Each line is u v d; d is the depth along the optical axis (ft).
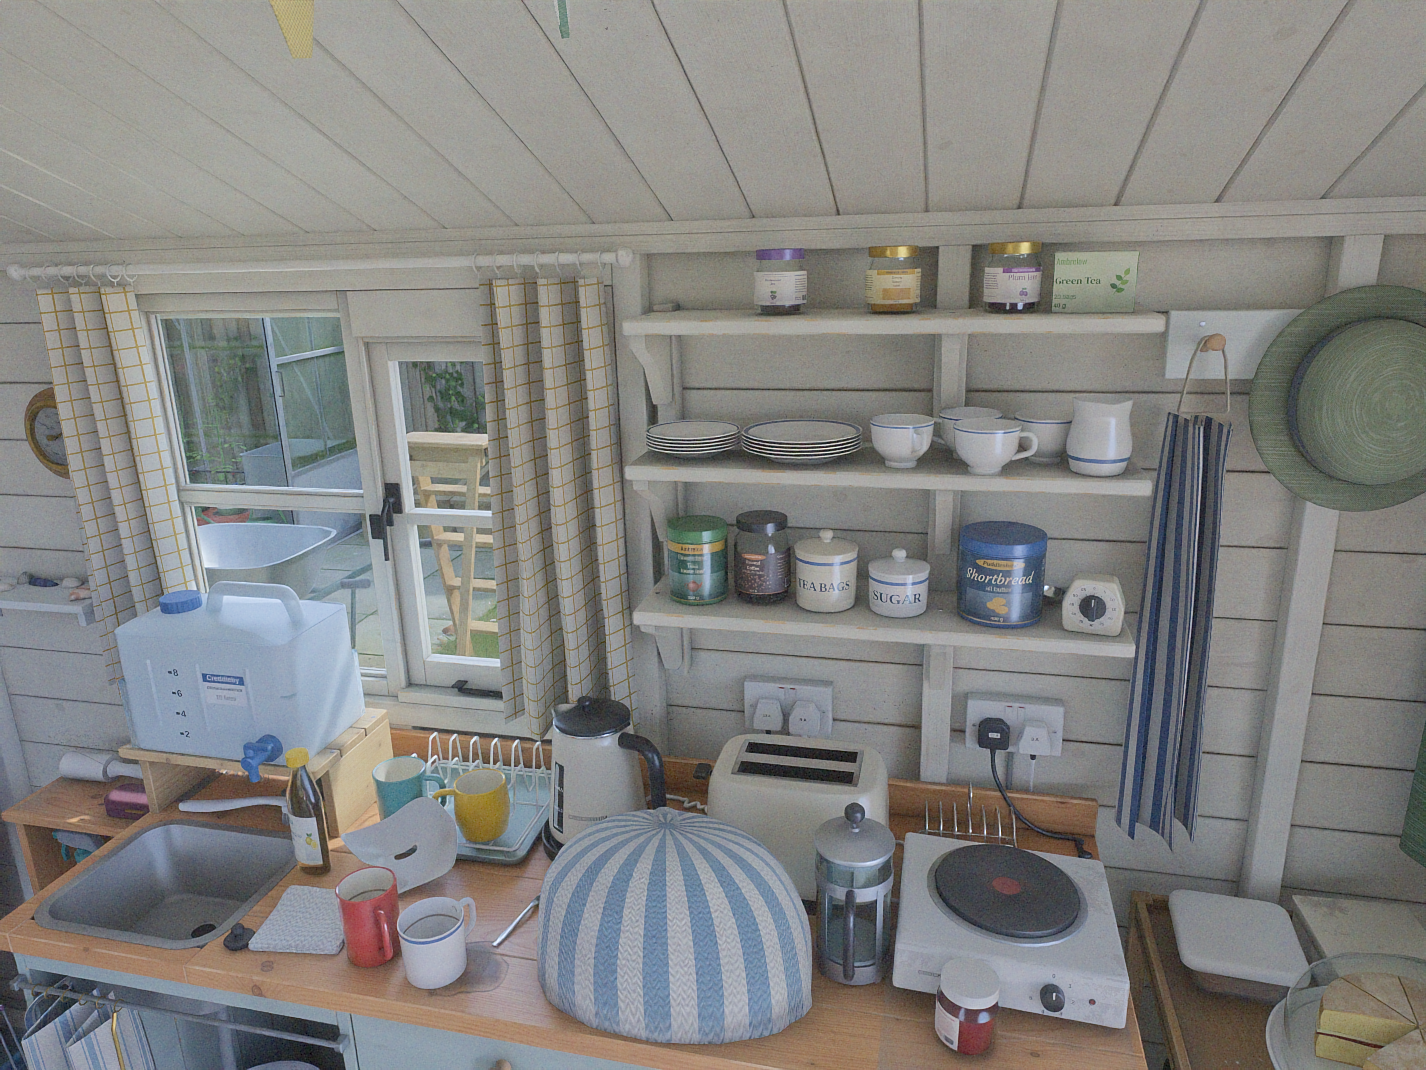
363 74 3.535
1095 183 4.055
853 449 4.480
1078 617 4.338
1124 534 4.783
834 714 5.425
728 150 3.957
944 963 3.921
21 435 6.249
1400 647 4.623
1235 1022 4.319
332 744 5.270
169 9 3.199
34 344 6.029
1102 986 3.783
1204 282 4.395
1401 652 4.629
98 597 6.045
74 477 5.622
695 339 5.026
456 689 5.932
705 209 4.570
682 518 4.935
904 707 5.313
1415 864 4.889
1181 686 4.456
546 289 4.677
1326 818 4.933
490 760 5.581
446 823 4.922
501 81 3.525
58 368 5.483
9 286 5.955
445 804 5.175
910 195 4.283
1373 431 3.869
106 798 5.996
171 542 5.725
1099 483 4.065
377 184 4.515
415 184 4.490
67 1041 4.635
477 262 4.839
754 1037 3.849
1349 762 4.828
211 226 5.201
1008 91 3.387
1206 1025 4.308
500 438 5.176
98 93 3.801
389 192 4.600
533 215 4.773
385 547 5.588
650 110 3.669
